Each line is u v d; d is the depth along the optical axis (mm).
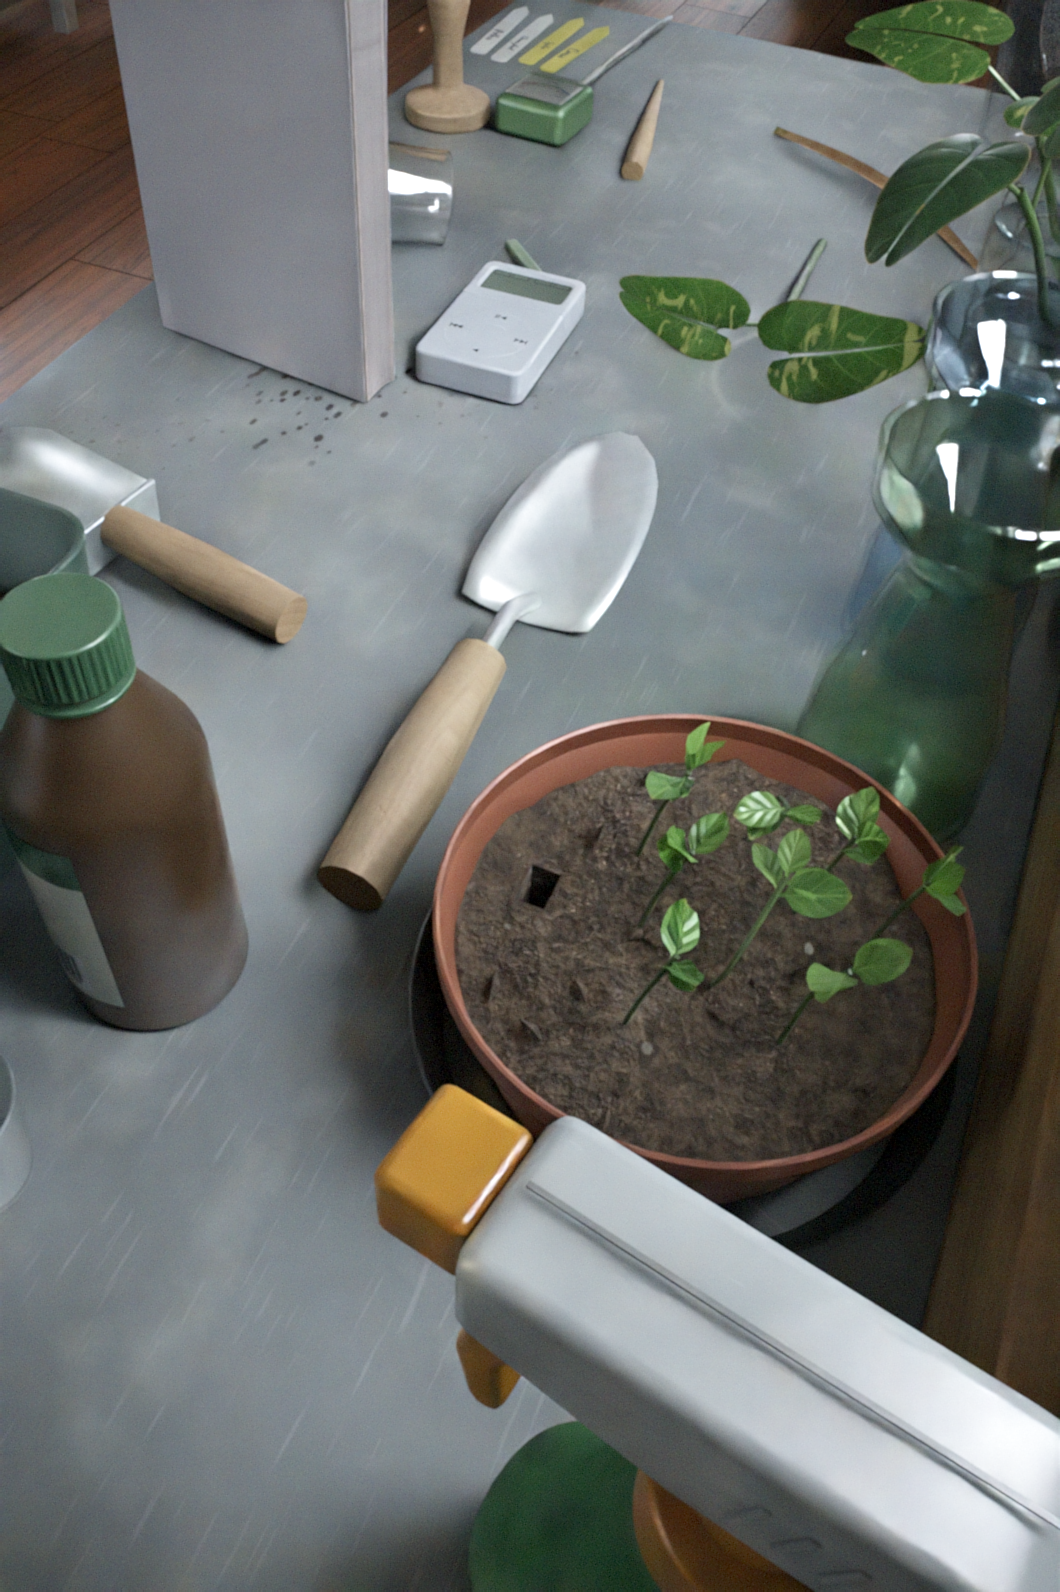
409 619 536
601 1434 154
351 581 549
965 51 594
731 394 655
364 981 425
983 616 557
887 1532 129
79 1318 351
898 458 628
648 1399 137
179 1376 343
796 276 737
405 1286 362
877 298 727
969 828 480
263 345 640
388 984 424
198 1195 375
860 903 398
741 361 676
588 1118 344
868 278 741
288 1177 380
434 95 830
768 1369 138
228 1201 375
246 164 569
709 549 575
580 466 592
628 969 375
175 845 349
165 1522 320
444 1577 316
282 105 539
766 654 534
